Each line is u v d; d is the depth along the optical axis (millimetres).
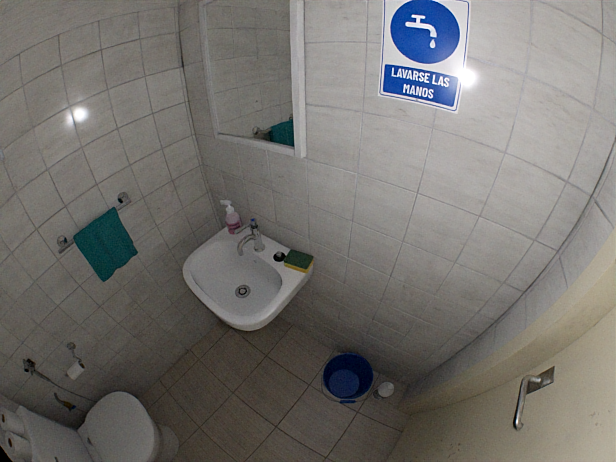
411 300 681
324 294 966
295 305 1222
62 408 362
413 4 263
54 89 302
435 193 461
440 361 774
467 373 504
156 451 473
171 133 782
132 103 586
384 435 861
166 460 575
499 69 255
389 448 792
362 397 1063
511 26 195
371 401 1038
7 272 251
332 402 1047
